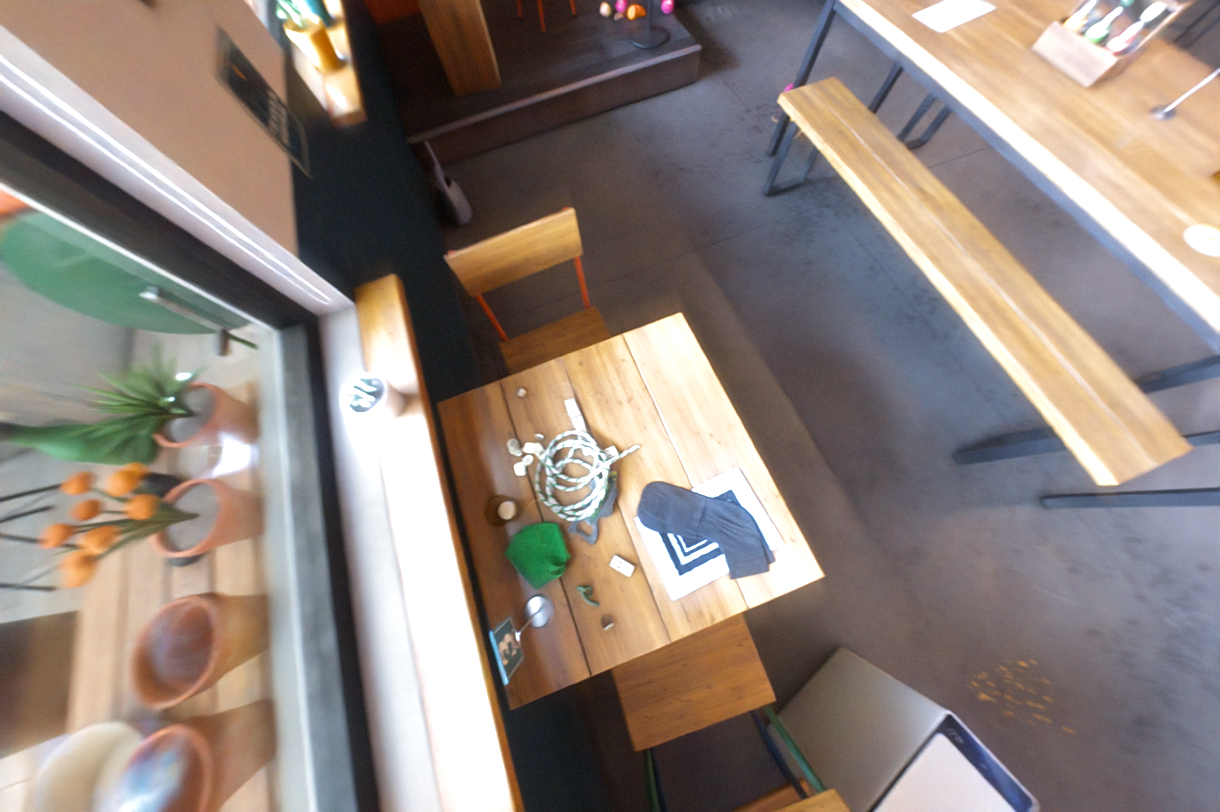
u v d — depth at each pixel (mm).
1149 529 1306
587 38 2218
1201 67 1064
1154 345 1535
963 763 784
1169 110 996
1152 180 932
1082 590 1259
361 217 994
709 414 801
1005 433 1457
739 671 878
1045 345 1108
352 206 962
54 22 365
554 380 854
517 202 2059
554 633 680
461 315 1738
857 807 801
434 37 1821
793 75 2270
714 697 864
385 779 502
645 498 746
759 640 1280
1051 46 1092
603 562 715
